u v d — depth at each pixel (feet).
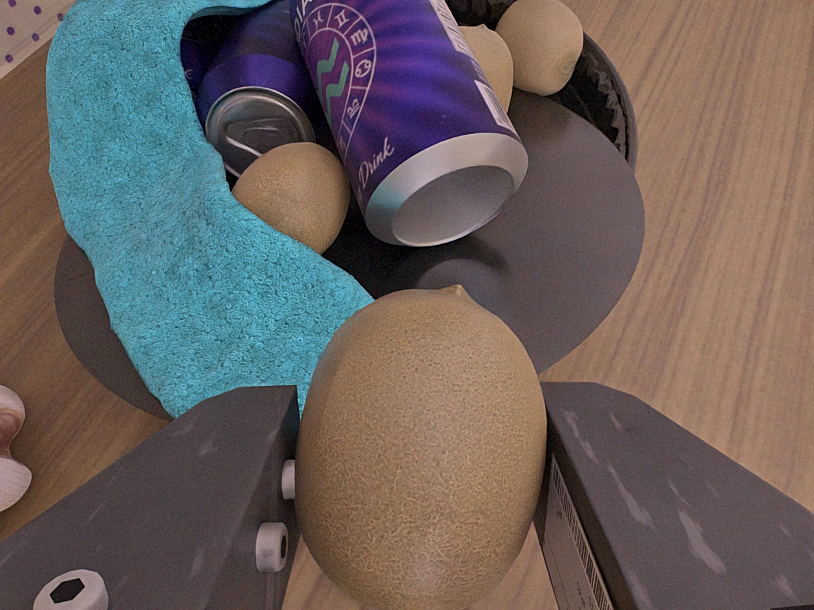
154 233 0.682
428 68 0.574
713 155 0.916
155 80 0.731
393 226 0.620
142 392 0.588
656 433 0.259
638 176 0.905
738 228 0.836
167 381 0.564
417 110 0.555
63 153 0.795
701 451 0.245
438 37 0.600
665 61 1.049
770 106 0.965
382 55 0.587
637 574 0.180
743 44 1.058
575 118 0.901
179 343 0.595
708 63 1.037
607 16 1.137
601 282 0.639
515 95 0.974
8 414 0.694
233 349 0.576
